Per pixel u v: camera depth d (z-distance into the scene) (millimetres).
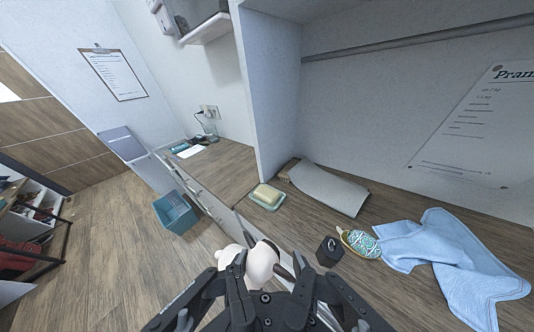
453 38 198
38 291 1002
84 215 1599
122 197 1792
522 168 221
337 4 220
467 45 194
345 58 285
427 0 194
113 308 872
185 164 646
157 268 1035
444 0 187
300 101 403
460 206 301
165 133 1306
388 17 223
